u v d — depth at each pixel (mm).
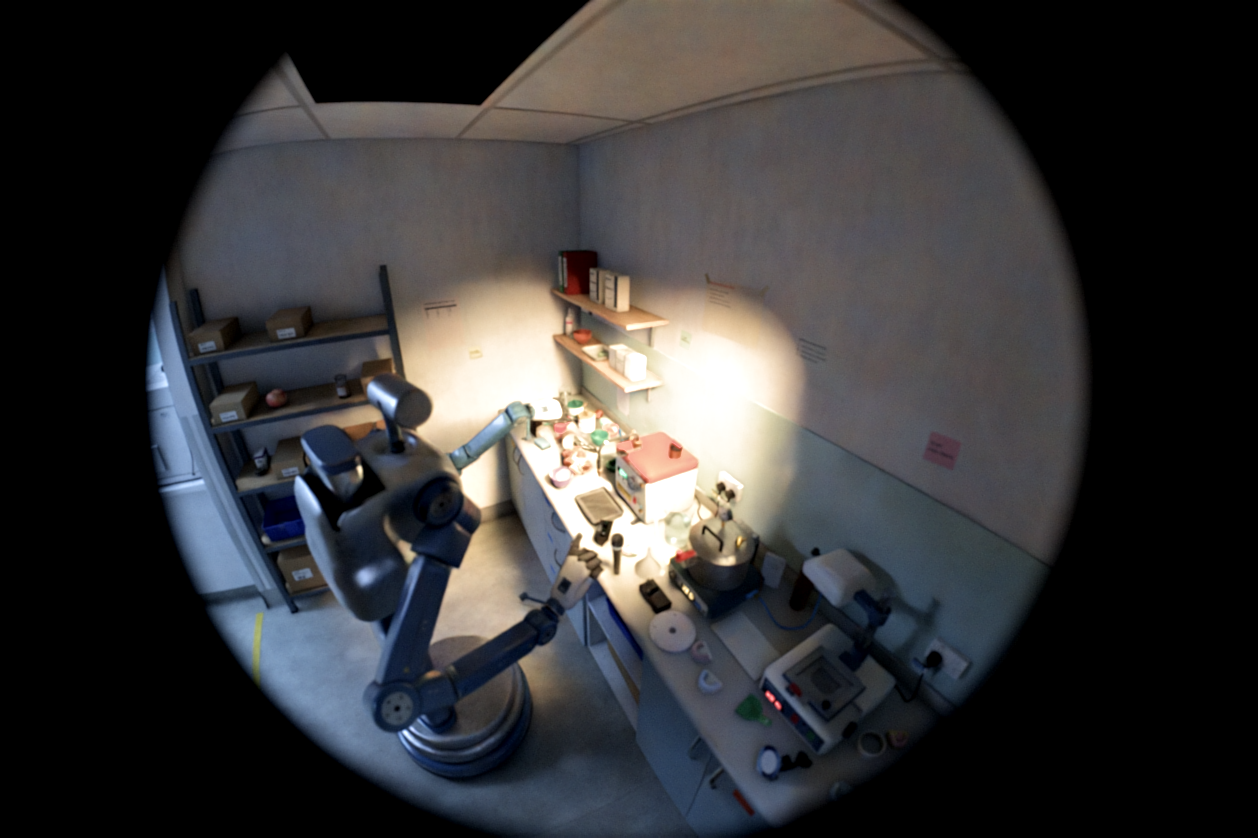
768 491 1502
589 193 2333
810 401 1278
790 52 808
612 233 2185
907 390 1000
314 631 2042
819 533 1321
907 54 704
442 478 1152
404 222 2055
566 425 2443
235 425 1692
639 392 2227
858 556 1197
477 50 824
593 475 2057
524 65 936
